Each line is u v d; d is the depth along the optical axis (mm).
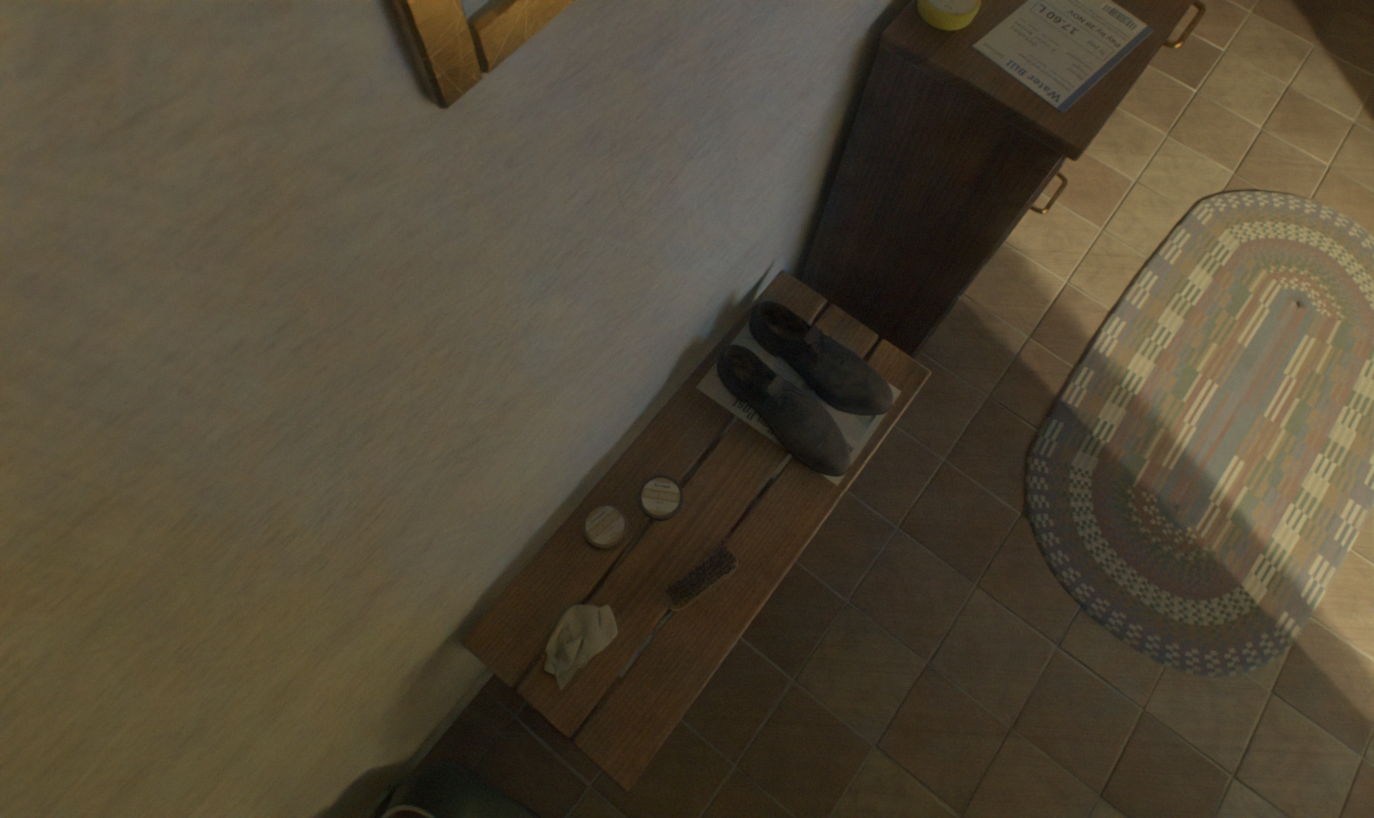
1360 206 2028
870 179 1218
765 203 1097
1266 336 1864
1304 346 1858
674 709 1092
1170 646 1586
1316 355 1851
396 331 533
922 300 1371
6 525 364
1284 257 1951
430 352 587
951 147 1061
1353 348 1863
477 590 1099
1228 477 1728
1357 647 1607
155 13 280
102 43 272
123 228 321
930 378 1794
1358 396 1817
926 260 1280
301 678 769
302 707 820
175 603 515
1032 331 1852
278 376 460
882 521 1665
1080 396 1786
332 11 339
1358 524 1700
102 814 608
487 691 1510
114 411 376
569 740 1482
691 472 1514
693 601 1135
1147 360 1828
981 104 962
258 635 639
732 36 681
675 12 577
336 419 538
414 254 496
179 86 304
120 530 429
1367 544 1689
